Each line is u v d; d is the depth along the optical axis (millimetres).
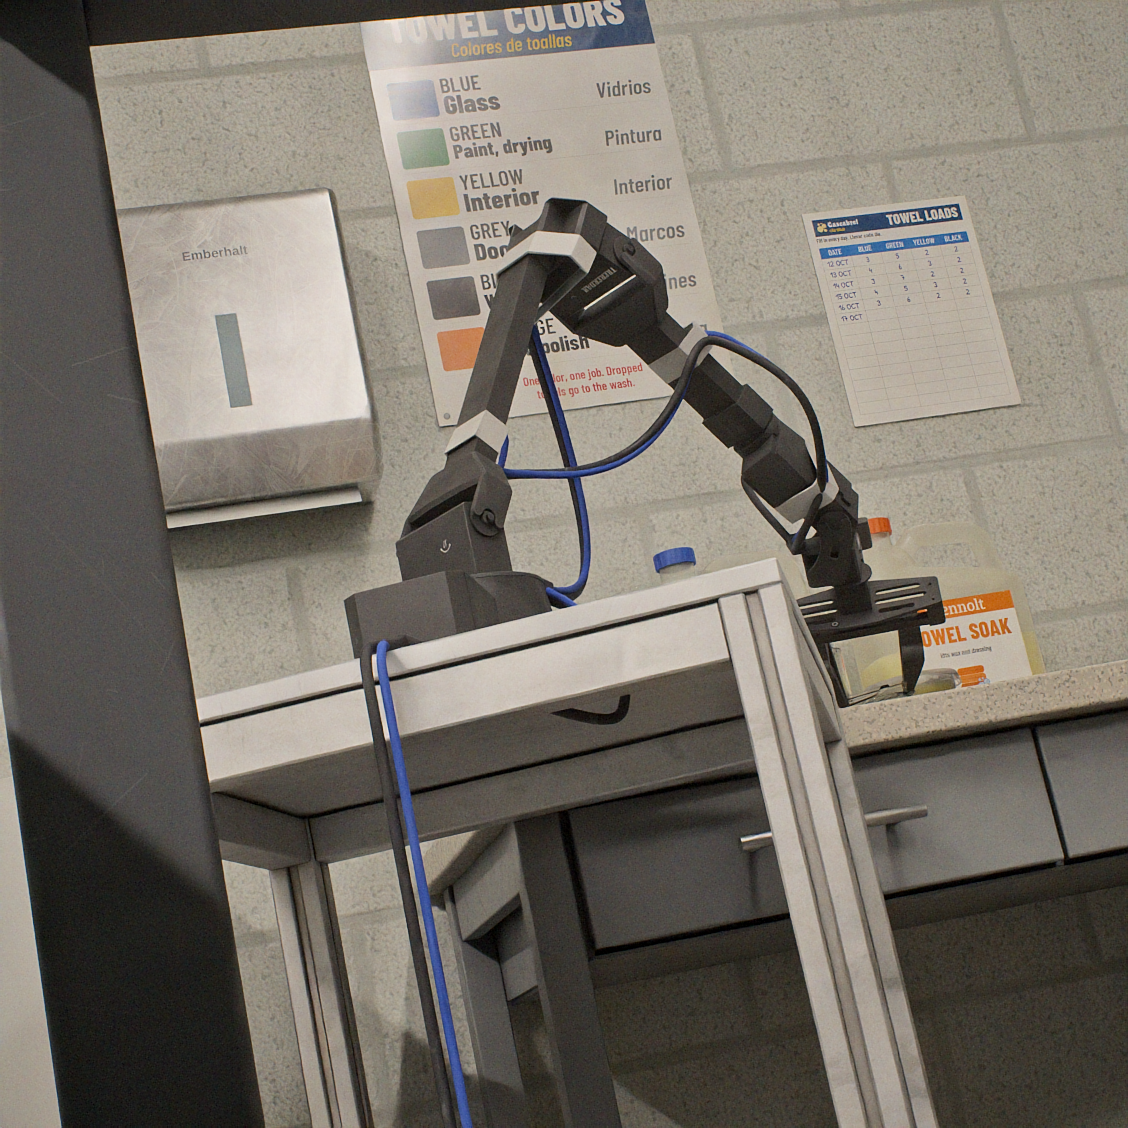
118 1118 388
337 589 2379
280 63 2553
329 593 2376
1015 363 2609
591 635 1288
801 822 1245
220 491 2286
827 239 2610
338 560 2389
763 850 1842
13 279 430
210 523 2362
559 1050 1768
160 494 424
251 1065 395
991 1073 2350
